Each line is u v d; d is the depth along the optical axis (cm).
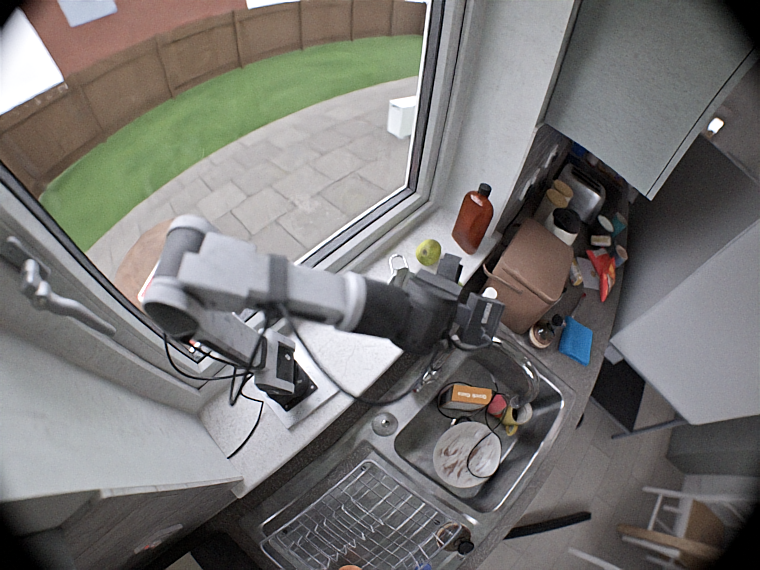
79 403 16.6
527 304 70.7
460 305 39.0
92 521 11.0
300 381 50.2
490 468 69.3
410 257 76.8
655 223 100.0
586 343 77.9
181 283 18.8
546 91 42.1
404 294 28.5
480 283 91.2
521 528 99.0
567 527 97.3
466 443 77.0
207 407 51.7
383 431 64.6
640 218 126.6
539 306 67.7
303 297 24.1
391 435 64.7
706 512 54.0
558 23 29.1
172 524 28.7
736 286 39.4
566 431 62.7
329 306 25.0
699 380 60.7
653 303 74.3
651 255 93.1
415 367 75.0
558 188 102.0
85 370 21.2
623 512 93.6
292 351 48.9
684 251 62.8
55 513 8.0
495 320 36.6
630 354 92.0
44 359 14.5
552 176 133.2
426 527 50.2
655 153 34.2
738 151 106.5
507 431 76.0
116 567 19.5
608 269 86.1
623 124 36.9
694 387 63.6
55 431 11.2
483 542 45.8
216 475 35.3
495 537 46.3
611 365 139.9
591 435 133.3
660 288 73.1
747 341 39.5
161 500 20.6
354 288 25.8
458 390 73.7
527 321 74.4
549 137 71.6
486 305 36.4
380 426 65.3
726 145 114.0
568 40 33.9
